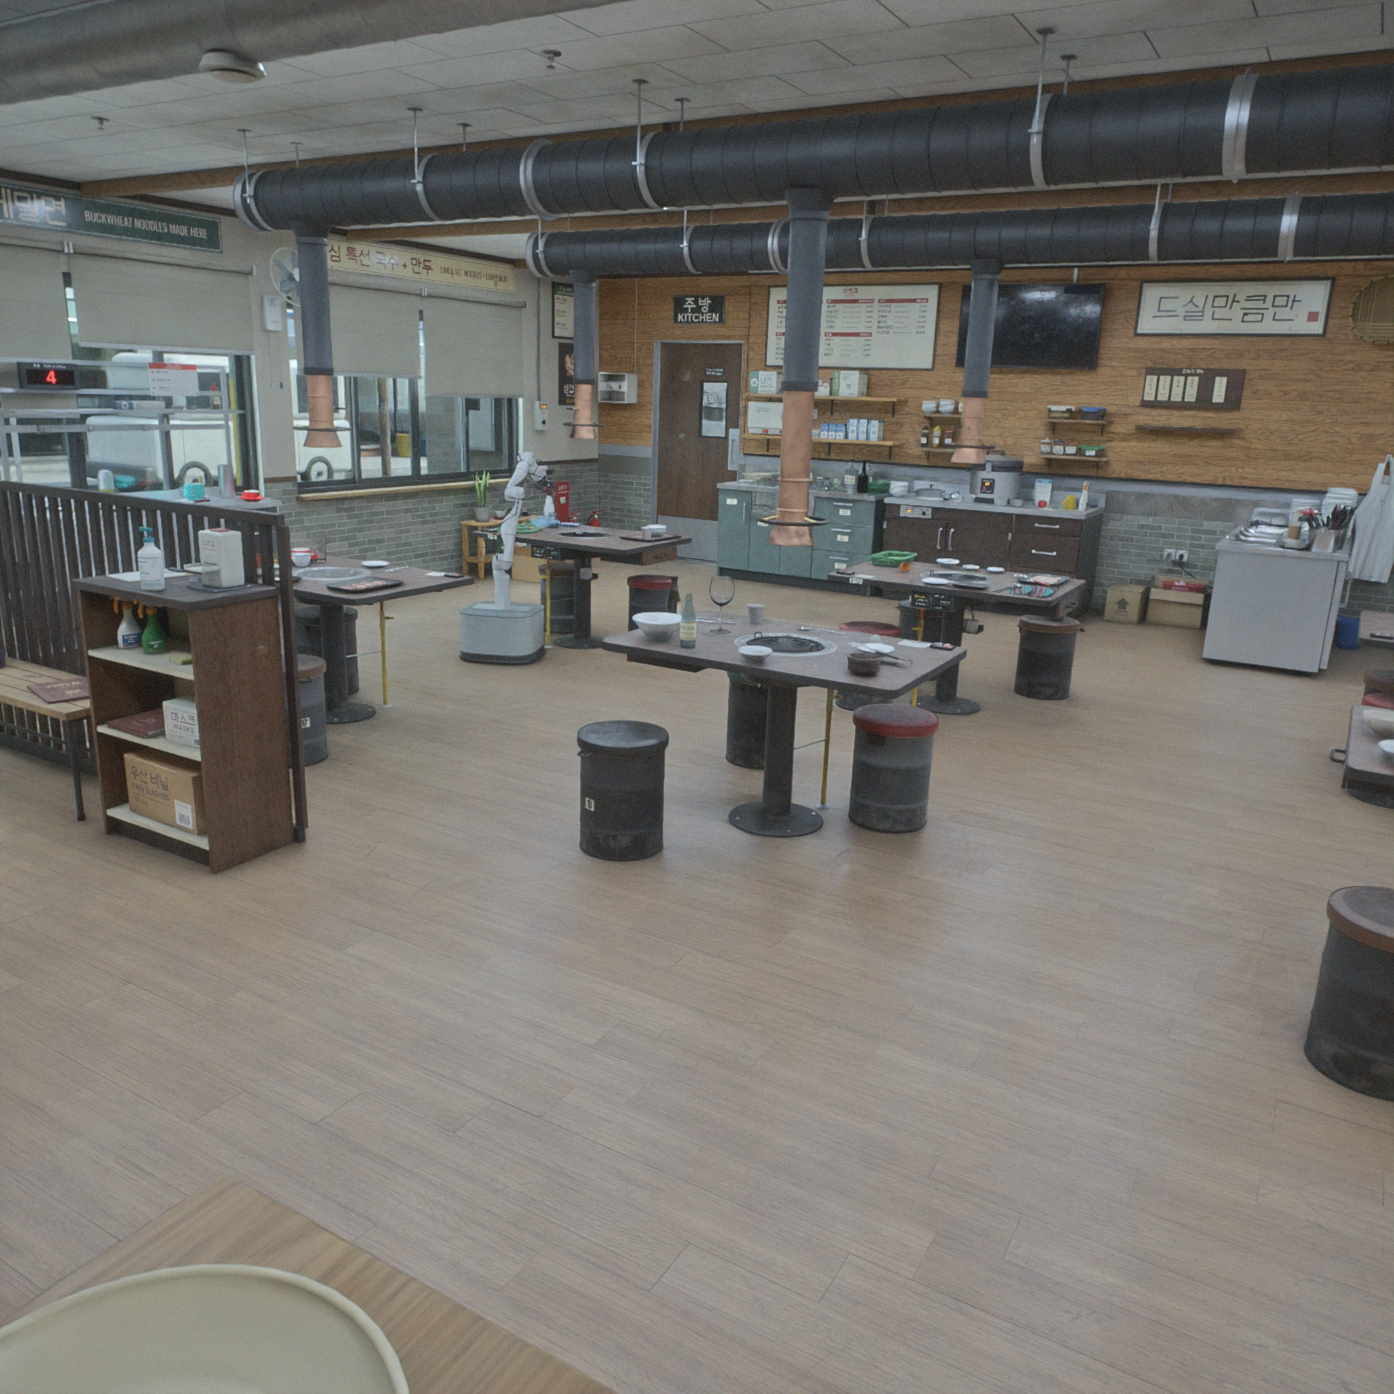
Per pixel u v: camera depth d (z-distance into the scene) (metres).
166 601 3.612
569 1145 2.527
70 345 6.627
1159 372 8.547
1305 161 3.091
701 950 3.424
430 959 3.317
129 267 6.860
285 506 8.184
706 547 11.028
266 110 4.593
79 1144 2.475
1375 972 2.746
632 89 4.076
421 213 4.672
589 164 4.154
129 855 3.956
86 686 4.386
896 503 9.131
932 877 4.001
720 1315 2.077
